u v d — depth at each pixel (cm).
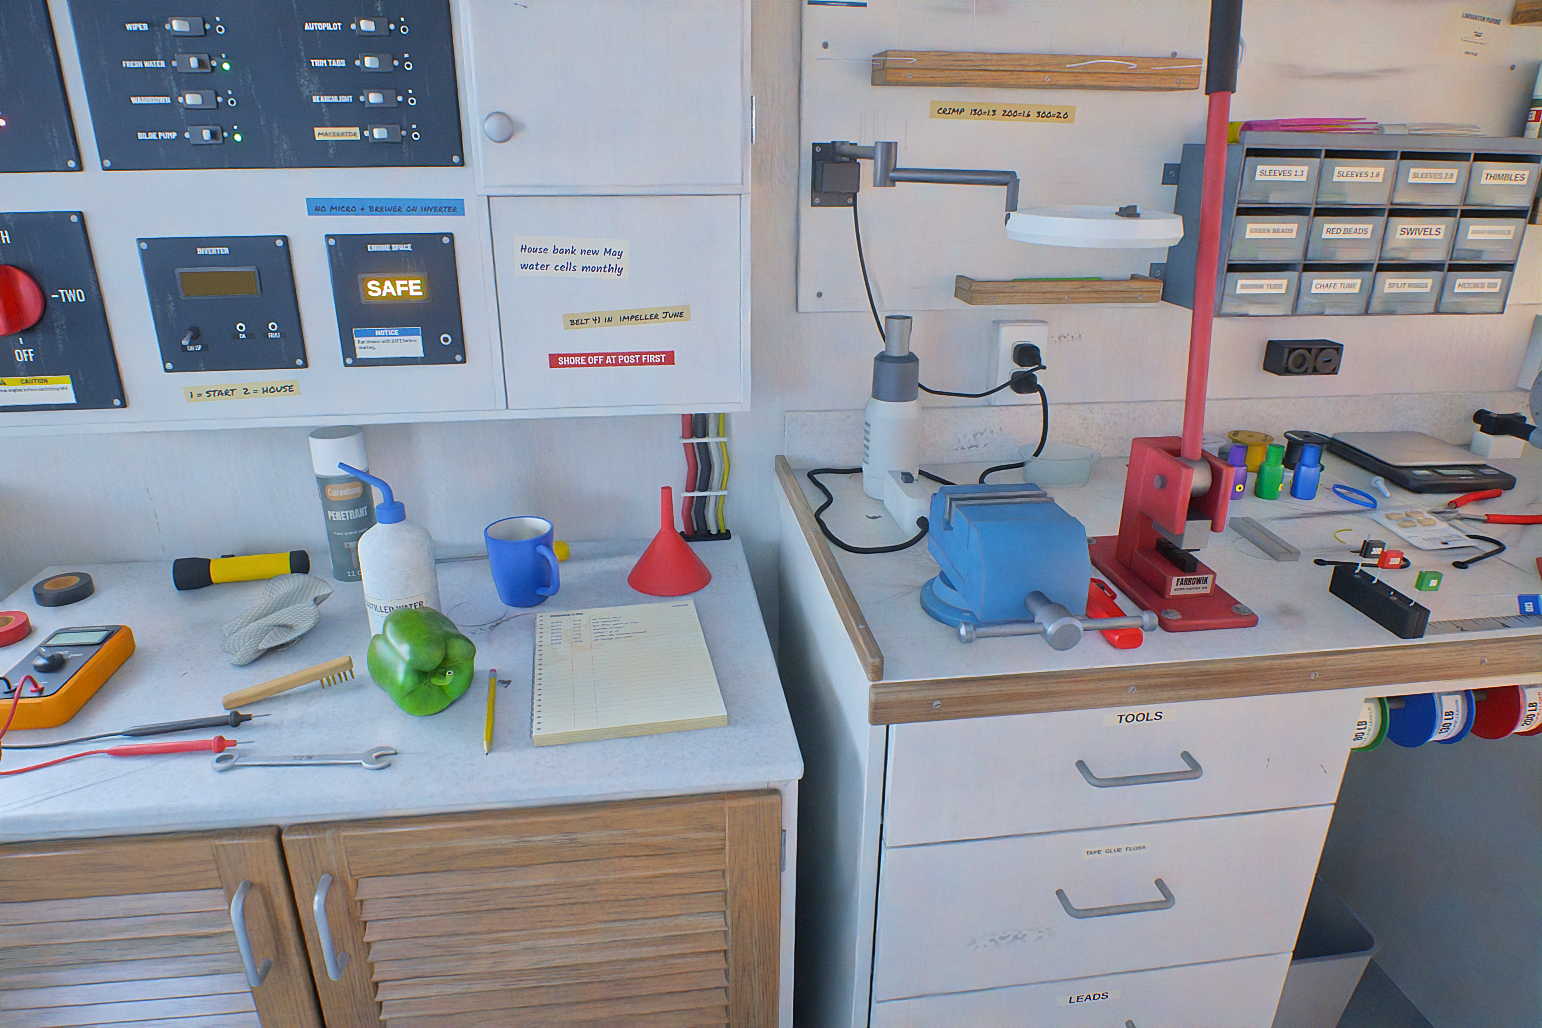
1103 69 117.6
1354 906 171.7
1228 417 145.3
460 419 115.1
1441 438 151.7
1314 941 145.5
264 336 108.2
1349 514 123.4
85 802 83.7
